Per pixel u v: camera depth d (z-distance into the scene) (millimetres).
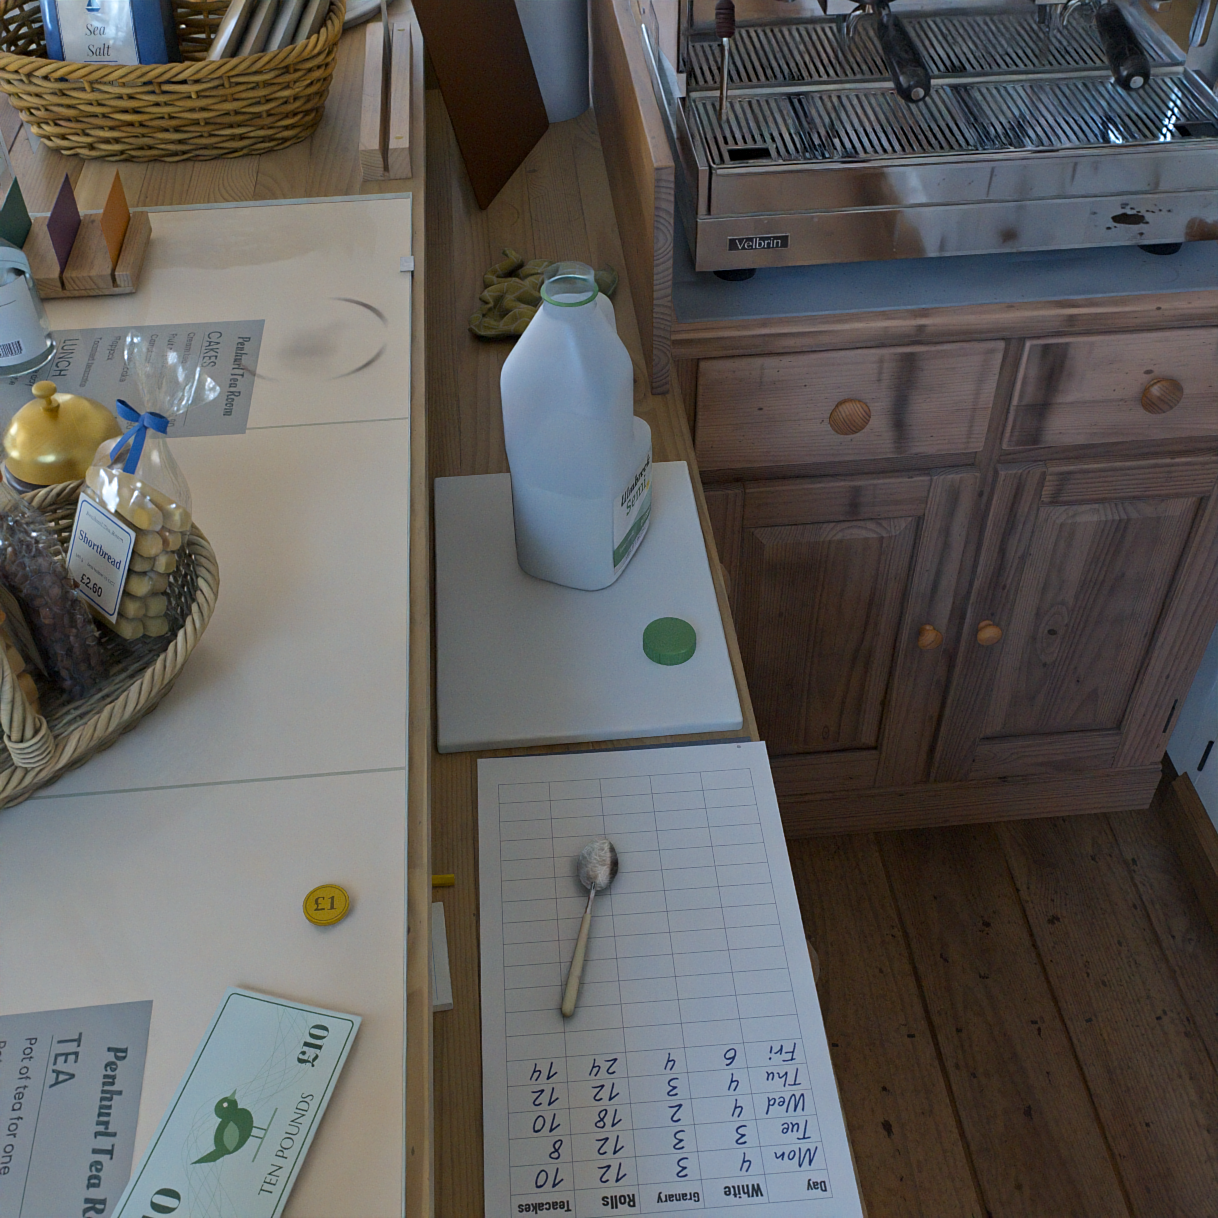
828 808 2067
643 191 1291
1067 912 2015
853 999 1920
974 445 1624
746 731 1052
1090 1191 1729
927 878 2060
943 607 1792
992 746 1997
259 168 1294
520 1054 865
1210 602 1834
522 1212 796
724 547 1685
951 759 2008
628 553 1149
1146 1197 1723
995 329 1499
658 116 1261
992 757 2014
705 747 1038
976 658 1865
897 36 1318
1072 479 1665
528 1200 800
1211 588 1816
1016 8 1508
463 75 1565
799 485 1633
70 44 1281
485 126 1613
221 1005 673
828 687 1881
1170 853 2087
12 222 1131
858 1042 1874
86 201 1252
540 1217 793
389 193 1244
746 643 1814
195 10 1392
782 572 1727
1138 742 2022
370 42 1419
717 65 1519
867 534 1699
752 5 1479
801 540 1694
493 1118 836
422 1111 642
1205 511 1722
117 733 781
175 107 1245
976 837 2112
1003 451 1650
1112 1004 1910
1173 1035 1877
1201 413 1624
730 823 989
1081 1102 1812
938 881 2056
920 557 1728
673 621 1100
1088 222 1490
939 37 1522
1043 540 1737
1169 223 1500
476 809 1003
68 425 927
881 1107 1809
